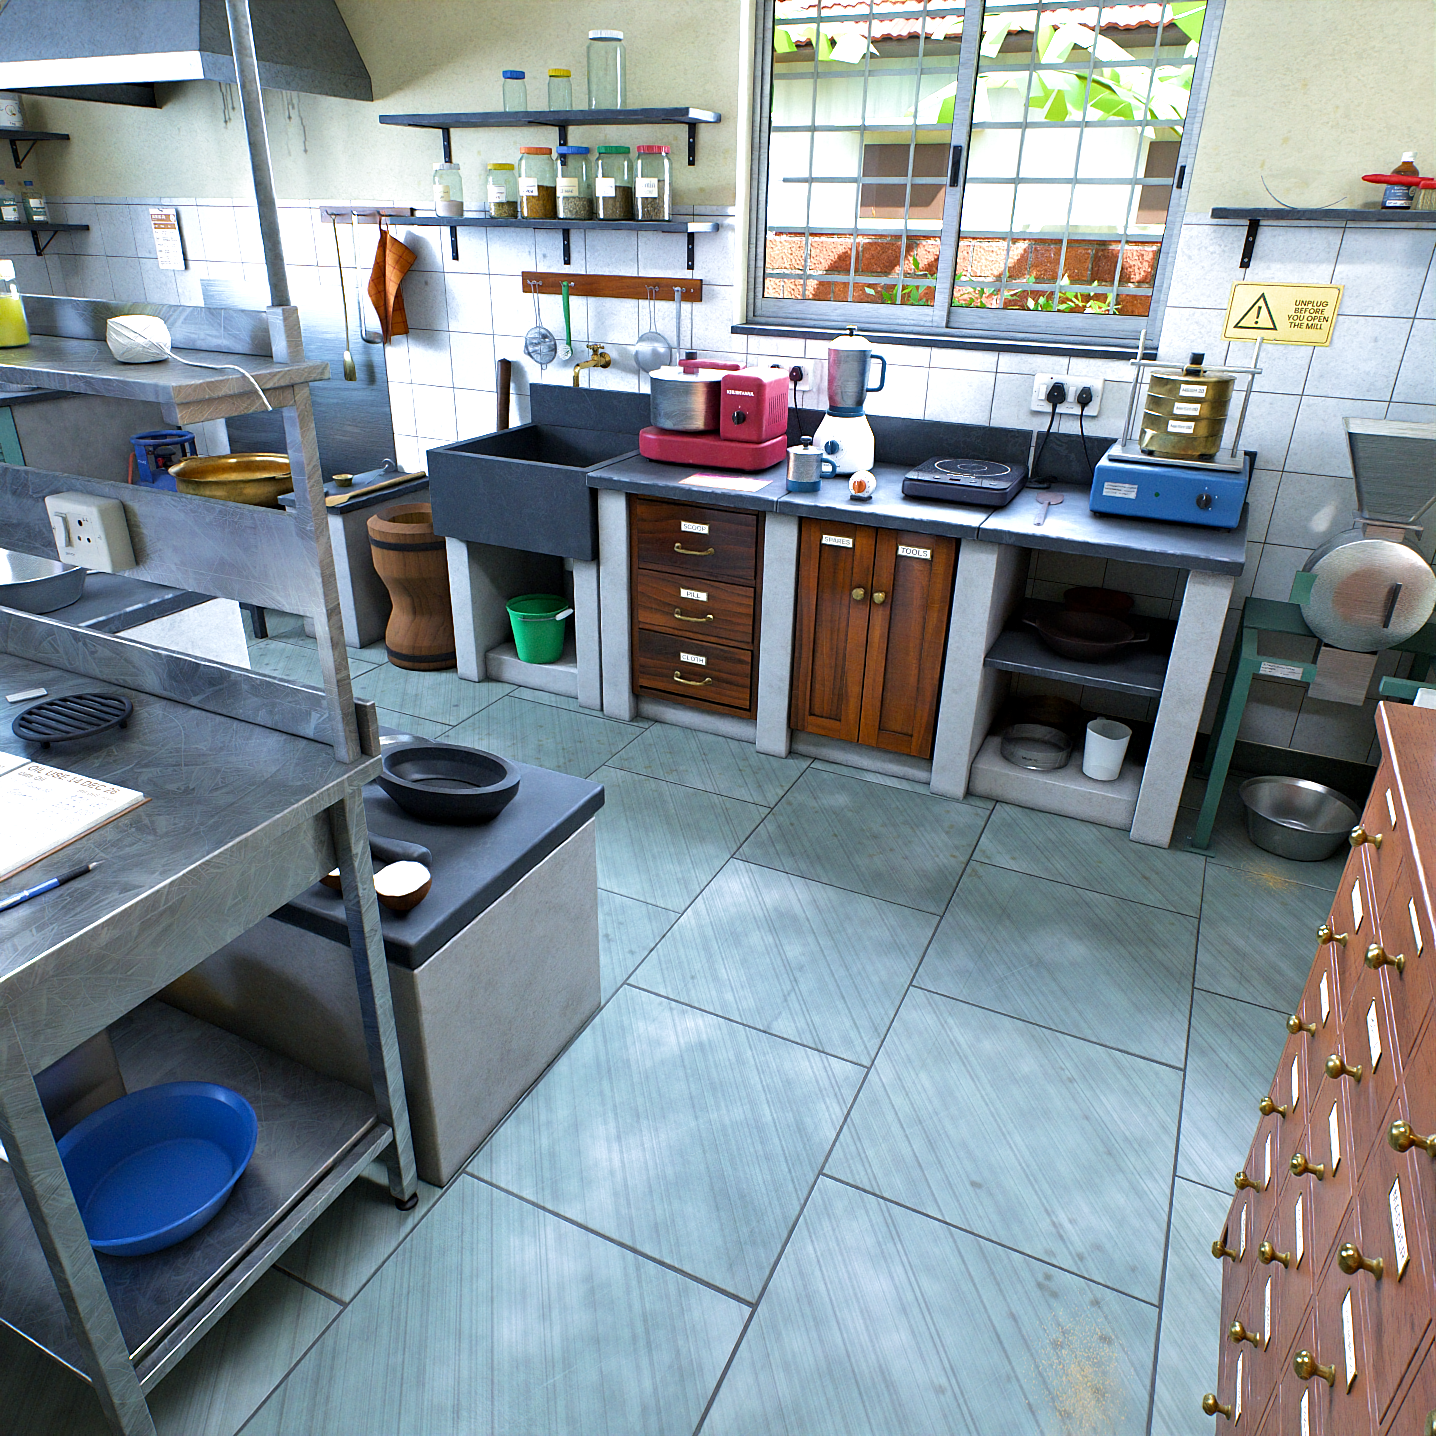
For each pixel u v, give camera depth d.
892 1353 1.552
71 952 1.057
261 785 1.339
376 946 1.533
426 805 1.852
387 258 3.780
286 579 1.316
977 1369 1.532
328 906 1.657
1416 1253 0.817
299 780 1.352
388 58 3.581
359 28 3.586
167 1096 1.611
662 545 3.159
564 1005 2.067
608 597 3.306
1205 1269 1.687
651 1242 1.713
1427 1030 0.913
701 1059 2.088
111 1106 1.578
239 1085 1.725
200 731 1.474
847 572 2.923
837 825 2.901
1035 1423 1.465
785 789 3.078
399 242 3.755
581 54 3.286
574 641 3.842
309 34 3.444
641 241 3.432
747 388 3.037
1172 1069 2.086
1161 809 2.778
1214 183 2.697
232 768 1.378
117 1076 1.647
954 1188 1.820
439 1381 1.503
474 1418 1.458
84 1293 1.187
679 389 3.118
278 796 1.315
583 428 3.771
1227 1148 1.909
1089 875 2.701
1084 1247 1.719
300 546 1.283
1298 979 2.340
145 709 1.535
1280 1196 1.346
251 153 1.088
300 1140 1.626
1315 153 2.584
